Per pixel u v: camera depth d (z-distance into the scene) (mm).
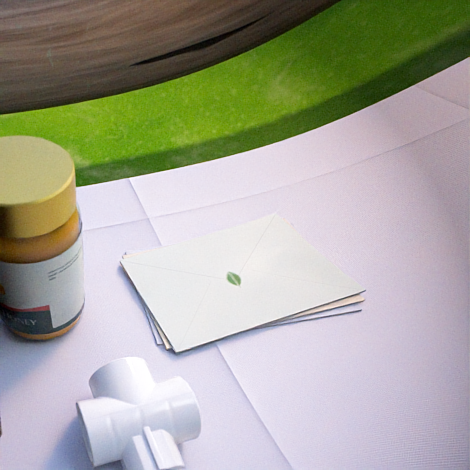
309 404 265
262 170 417
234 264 334
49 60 532
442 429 255
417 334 294
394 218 362
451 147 399
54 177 210
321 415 260
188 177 417
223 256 340
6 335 304
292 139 440
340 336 296
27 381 279
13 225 207
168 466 206
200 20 553
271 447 248
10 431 257
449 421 258
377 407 263
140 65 556
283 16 578
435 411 261
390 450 247
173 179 417
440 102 433
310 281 320
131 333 303
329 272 324
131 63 552
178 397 220
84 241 366
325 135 437
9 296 254
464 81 442
